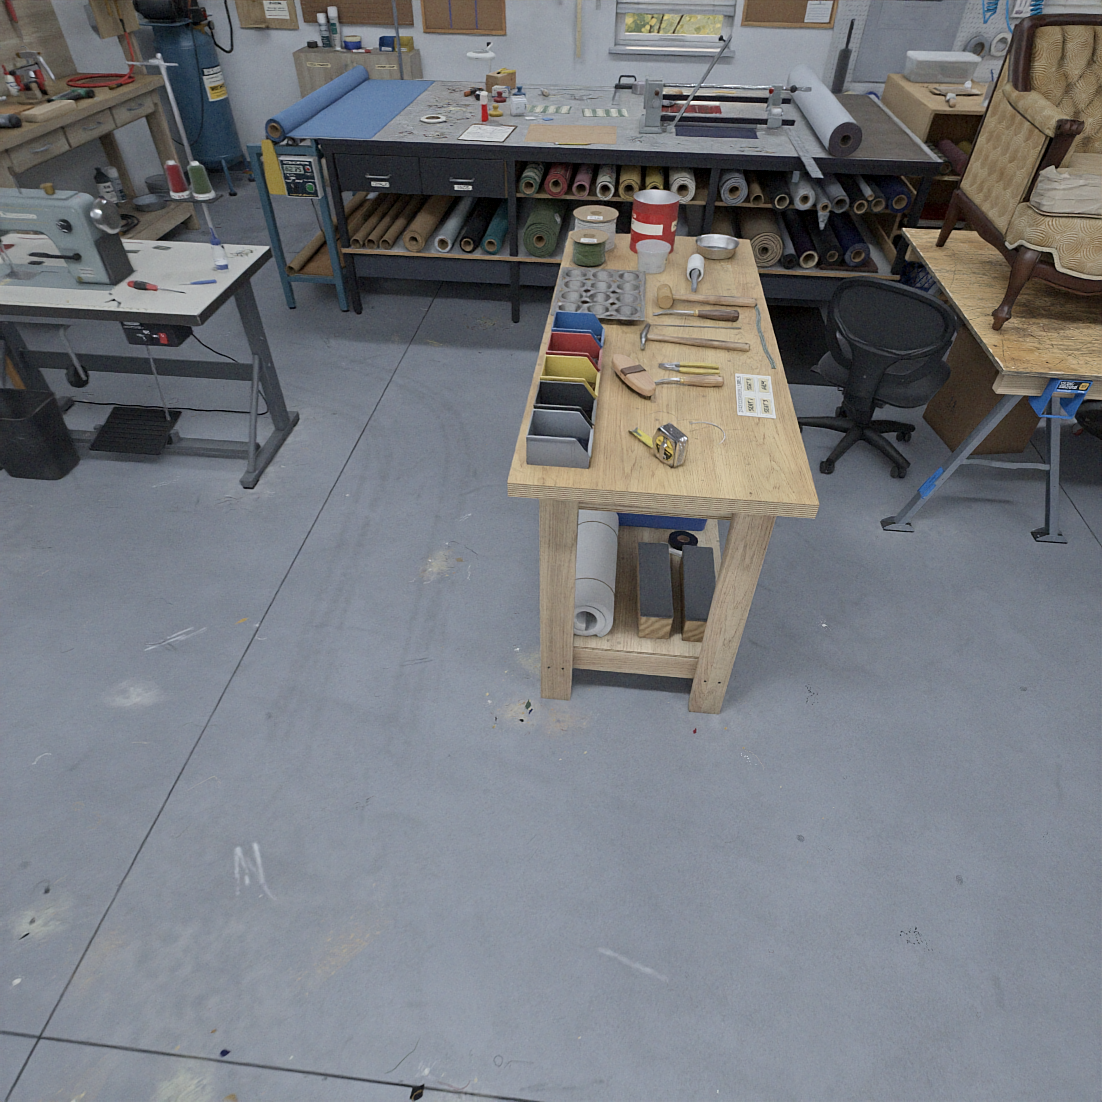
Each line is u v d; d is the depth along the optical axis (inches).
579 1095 56.57
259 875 68.84
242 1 200.60
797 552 102.91
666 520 92.52
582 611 80.79
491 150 132.58
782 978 62.76
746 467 61.33
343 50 199.05
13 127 135.56
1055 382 85.77
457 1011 60.70
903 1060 58.45
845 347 115.02
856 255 141.32
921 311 95.98
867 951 64.41
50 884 68.05
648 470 60.89
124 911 66.33
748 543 64.42
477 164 134.61
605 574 80.76
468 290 167.90
